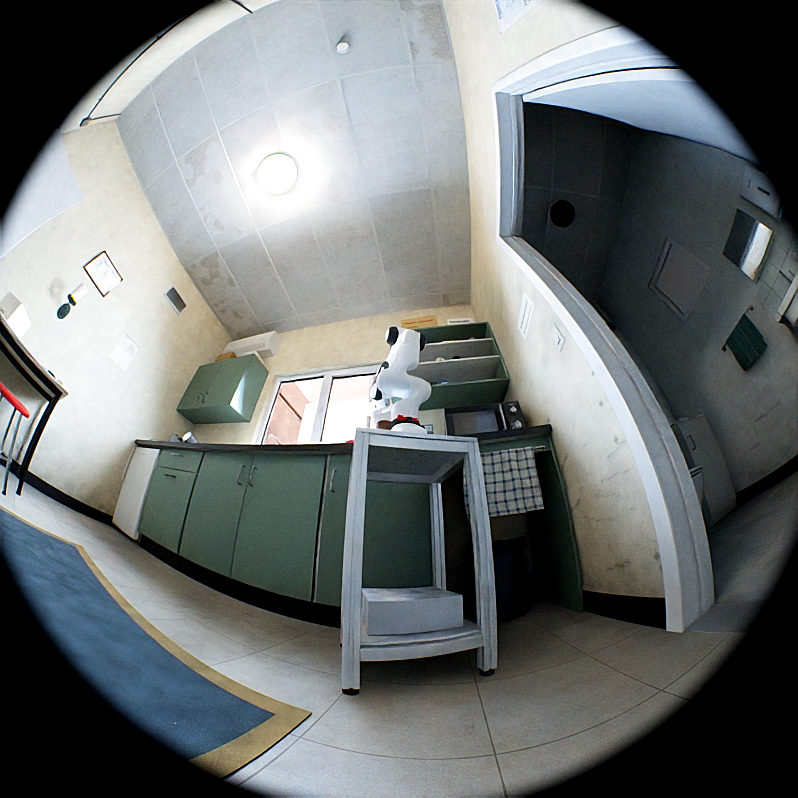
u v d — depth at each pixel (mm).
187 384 2290
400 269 2433
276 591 801
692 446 933
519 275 1224
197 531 999
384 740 120
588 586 587
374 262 2366
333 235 2104
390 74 871
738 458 603
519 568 876
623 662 157
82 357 964
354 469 622
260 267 2310
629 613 323
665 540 300
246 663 292
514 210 1196
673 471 374
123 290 1340
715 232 544
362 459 644
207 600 639
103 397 1191
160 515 1066
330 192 1748
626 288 1877
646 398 511
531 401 1322
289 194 1714
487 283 1905
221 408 2006
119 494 1174
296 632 601
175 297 2054
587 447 756
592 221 1720
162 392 1916
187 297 2248
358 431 695
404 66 804
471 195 1717
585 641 328
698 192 517
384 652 348
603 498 625
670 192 798
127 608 236
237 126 1054
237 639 406
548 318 992
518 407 1340
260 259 2232
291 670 325
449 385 1711
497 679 289
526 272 1102
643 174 979
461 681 311
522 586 828
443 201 1832
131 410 1502
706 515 647
